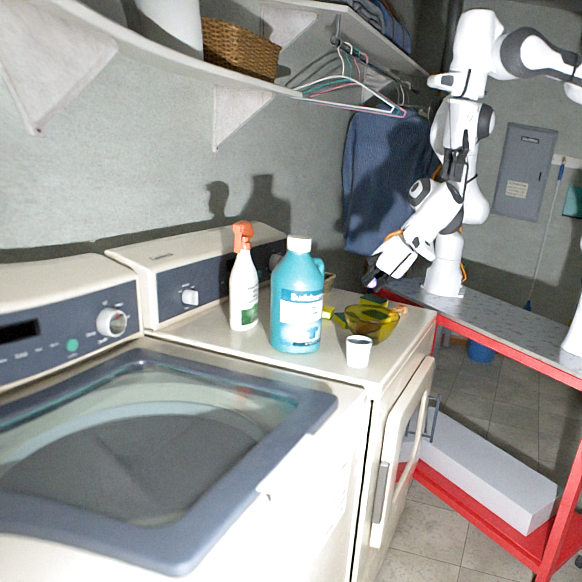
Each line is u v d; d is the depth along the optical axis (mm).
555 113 3374
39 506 592
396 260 1380
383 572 1794
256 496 703
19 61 962
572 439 2963
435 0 3225
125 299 1044
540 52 1029
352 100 2546
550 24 3170
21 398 787
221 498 666
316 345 1215
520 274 3834
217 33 1213
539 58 1034
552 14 3145
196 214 1559
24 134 1006
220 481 698
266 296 1544
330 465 939
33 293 856
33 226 1041
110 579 544
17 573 538
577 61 1087
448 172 1224
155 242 1237
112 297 1006
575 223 3626
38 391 813
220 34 1212
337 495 1038
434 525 2065
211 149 1550
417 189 1352
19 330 823
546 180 3521
